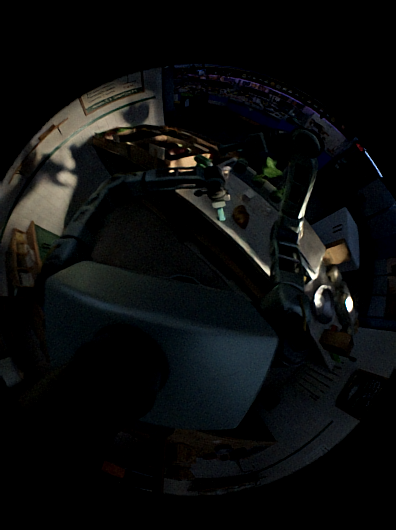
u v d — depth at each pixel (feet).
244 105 4.224
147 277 0.463
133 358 0.234
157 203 4.215
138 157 1.717
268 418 3.546
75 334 0.322
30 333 1.468
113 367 0.171
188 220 3.350
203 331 0.358
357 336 2.669
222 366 0.349
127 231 4.890
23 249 1.599
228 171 1.896
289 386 4.452
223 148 0.720
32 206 1.545
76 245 0.624
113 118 1.399
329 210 5.960
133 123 2.155
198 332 0.356
